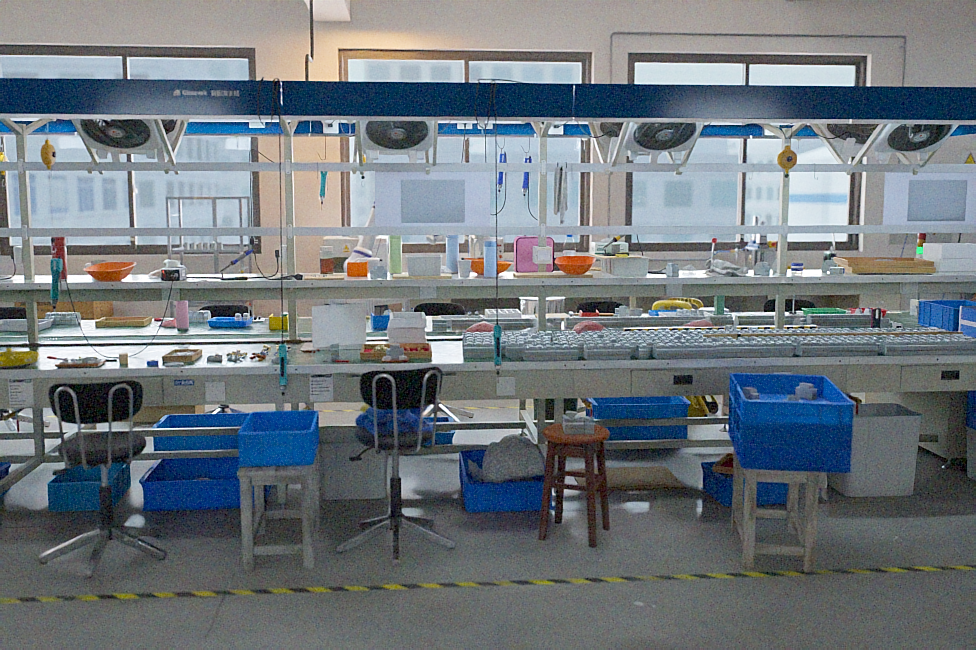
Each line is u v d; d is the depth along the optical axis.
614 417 5.857
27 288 4.713
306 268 8.341
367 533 4.140
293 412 4.264
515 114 4.390
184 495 4.648
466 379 4.442
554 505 4.677
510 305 8.538
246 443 3.889
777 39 8.452
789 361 4.547
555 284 4.940
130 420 3.877
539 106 4.395
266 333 5.322
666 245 8.678
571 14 8.270
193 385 4.336
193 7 7.994
